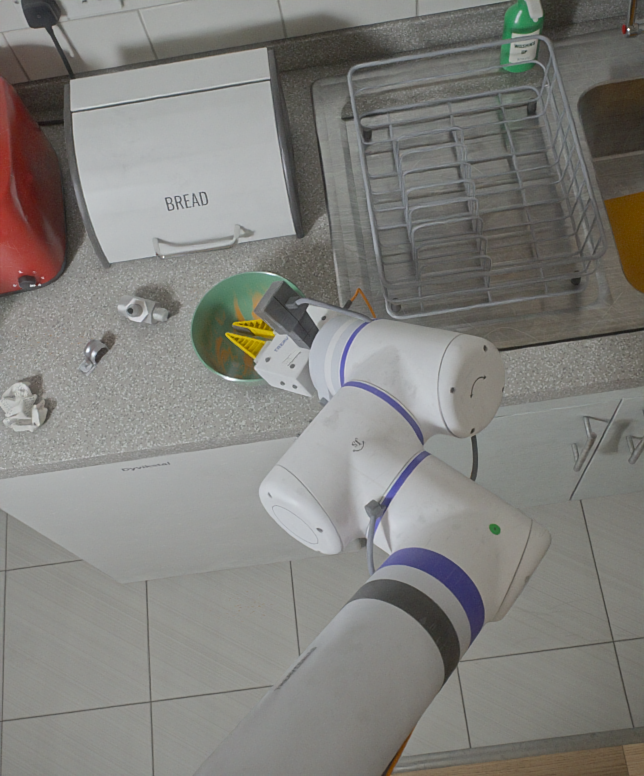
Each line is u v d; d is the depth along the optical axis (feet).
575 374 3.972
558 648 6.361
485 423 2.921
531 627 6.424
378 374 2.876
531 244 4.256
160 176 4.117
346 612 2.320
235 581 6.771
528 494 5.959
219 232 4.295
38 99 4.770
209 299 4.076
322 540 2.734
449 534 2.541
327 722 1.995
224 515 5.376
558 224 4.282
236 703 6.436
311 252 4.349
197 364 4.184
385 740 2.071
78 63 4.604
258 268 4.346
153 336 4.265
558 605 6.462
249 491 5.007
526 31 4.341
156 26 4.442
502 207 4.339
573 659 6.313
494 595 2.515
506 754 6.116
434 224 3.975
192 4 4.345
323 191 4.476
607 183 4.970
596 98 4.627
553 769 6.062
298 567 6.761
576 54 4.624
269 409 4.061
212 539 5.840
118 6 4.271
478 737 6.186
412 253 4.219
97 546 5.683
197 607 6.726
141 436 4.076
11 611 6.862
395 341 2.951
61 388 4.210
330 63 4.773
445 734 6.215
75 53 4.541
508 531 2.603
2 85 4.133
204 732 6.384
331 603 6.635
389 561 2.502
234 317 4.191
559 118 4.215
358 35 4.614
